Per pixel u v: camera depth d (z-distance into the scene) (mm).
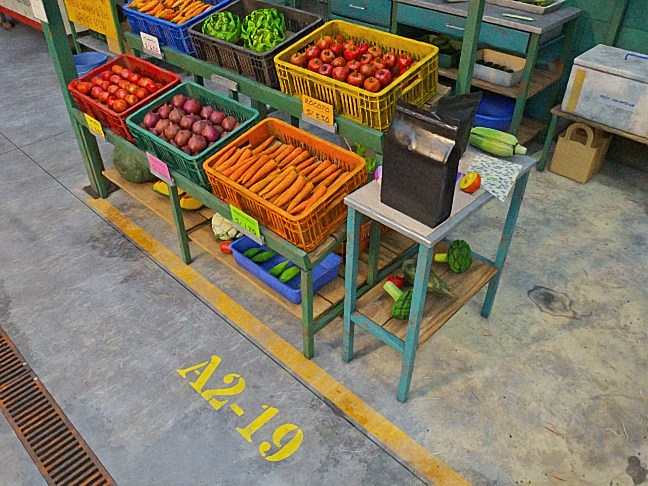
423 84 1858
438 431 1815
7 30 5549
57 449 1761
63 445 1773
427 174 1387
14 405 1888
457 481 1673
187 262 2501
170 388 1953
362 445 1774
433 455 1745
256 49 2062
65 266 2498
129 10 2511
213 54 2243
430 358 2069
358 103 1777
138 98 2382
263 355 2079
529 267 2501
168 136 2116
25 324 2201
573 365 2040
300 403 1905
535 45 2741
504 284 2407
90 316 2241
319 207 1710
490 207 2900
